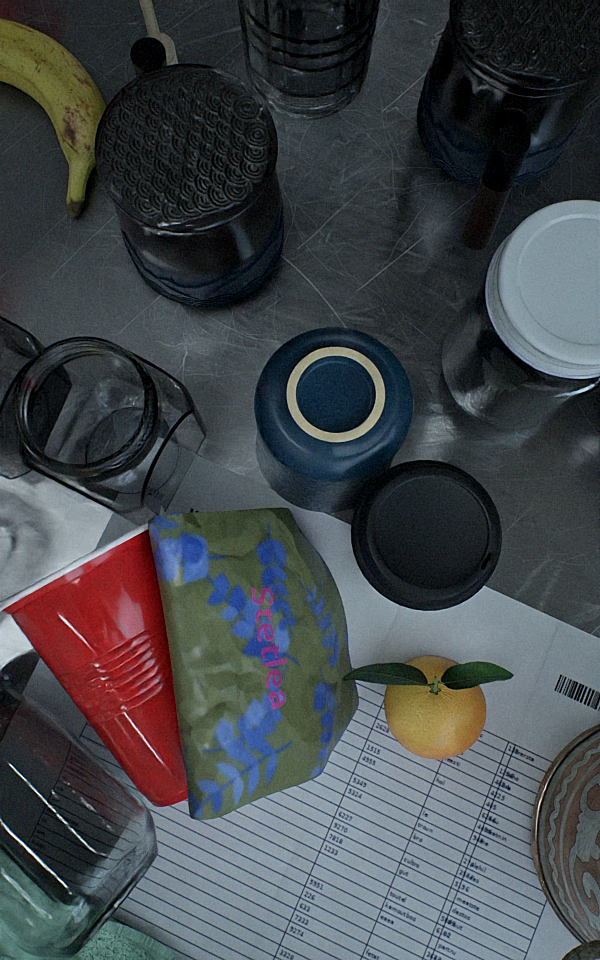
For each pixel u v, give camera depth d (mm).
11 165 478
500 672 399
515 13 380
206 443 449
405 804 416
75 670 358
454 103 416
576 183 476
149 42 394
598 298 327
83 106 456
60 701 425
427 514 336
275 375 352
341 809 416
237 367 457
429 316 462
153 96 373
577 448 449
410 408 356
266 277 453
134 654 356
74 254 468
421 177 477
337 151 480
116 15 495
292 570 388
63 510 443
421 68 489
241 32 493
